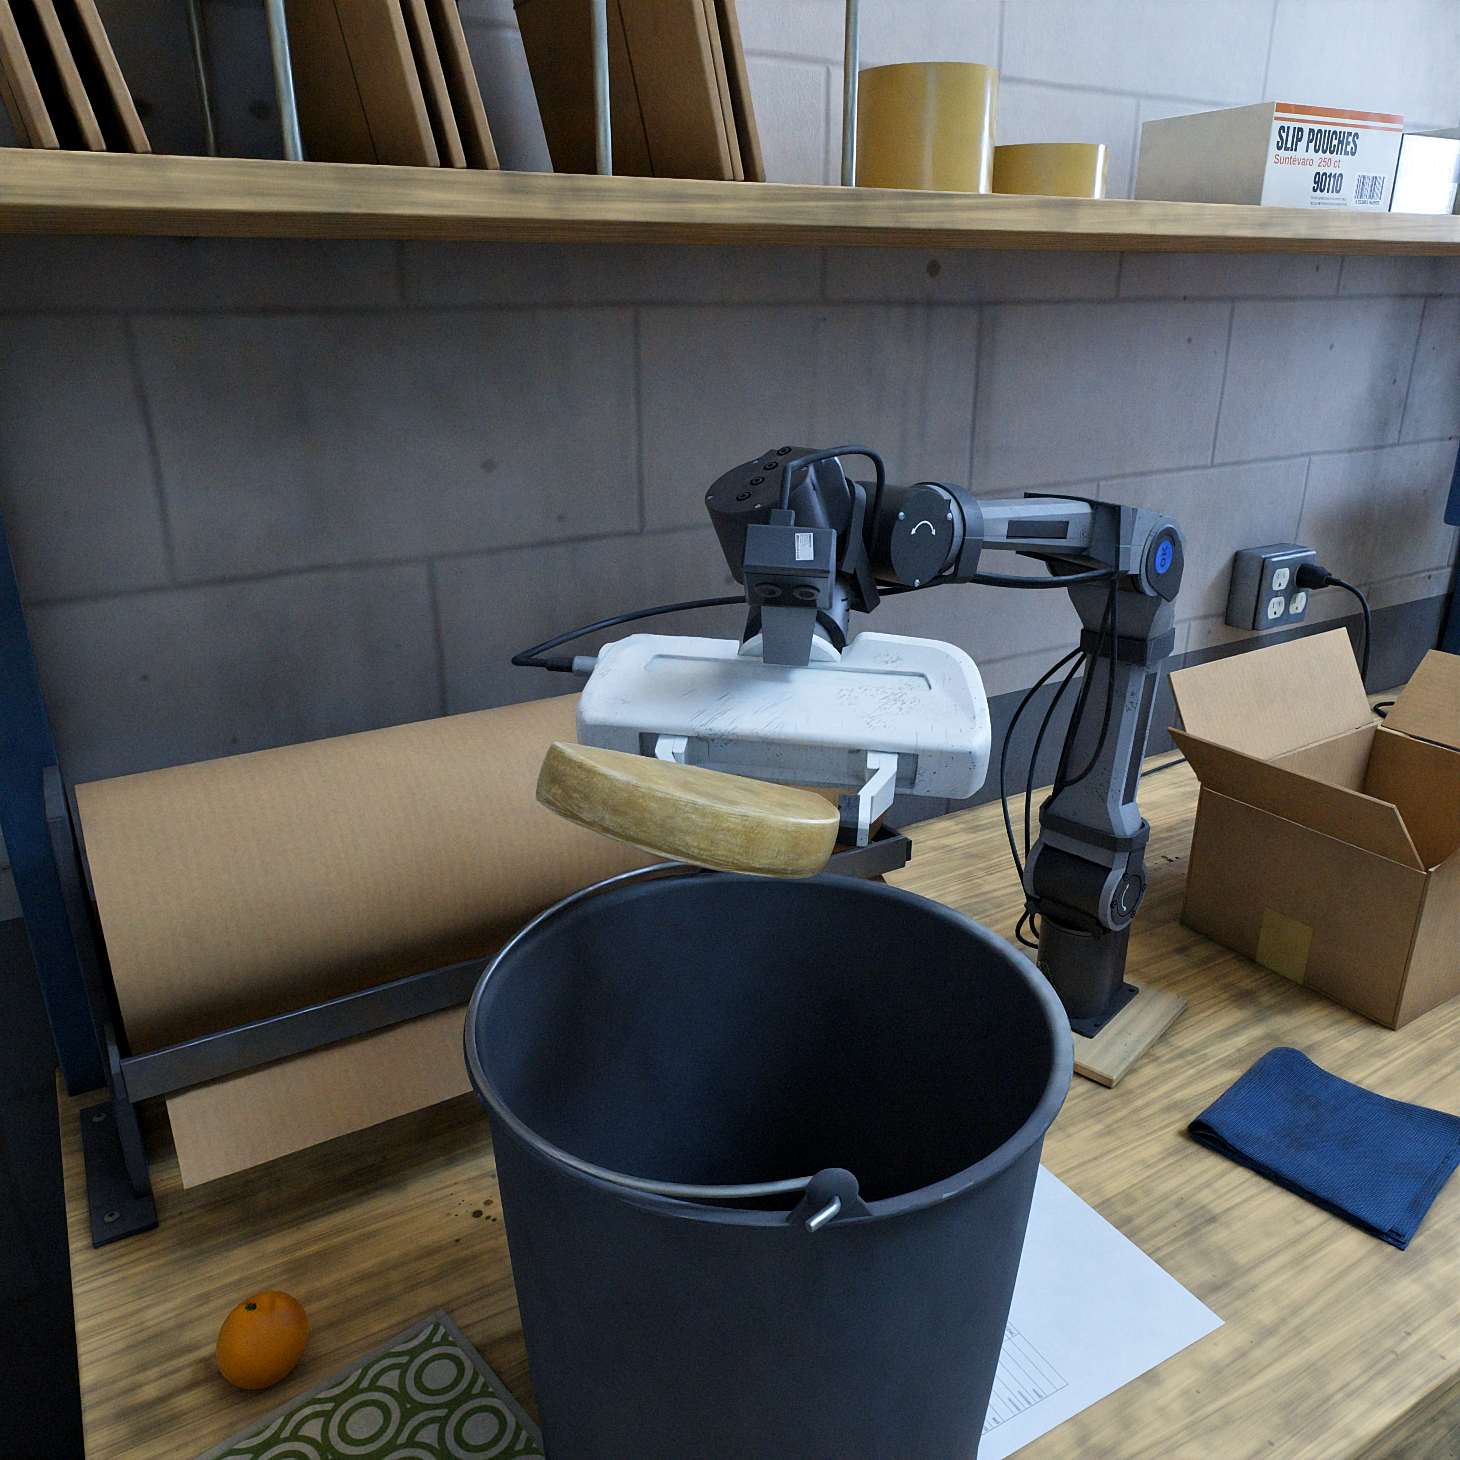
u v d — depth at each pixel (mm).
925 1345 499
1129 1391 675
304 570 950
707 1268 461
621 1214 466
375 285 912
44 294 805
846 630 629
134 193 564
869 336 1160
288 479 923
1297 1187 823
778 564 524
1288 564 1539
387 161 695
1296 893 1054
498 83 913
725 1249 456
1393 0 1394
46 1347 1040
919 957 683
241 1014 788
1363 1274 755
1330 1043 985
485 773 845
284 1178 842
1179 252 1341
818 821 480
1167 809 1430
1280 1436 648
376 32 633
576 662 613
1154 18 1221
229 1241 787
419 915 813
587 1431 541
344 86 712
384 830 799
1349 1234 786
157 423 864
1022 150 954
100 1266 767
